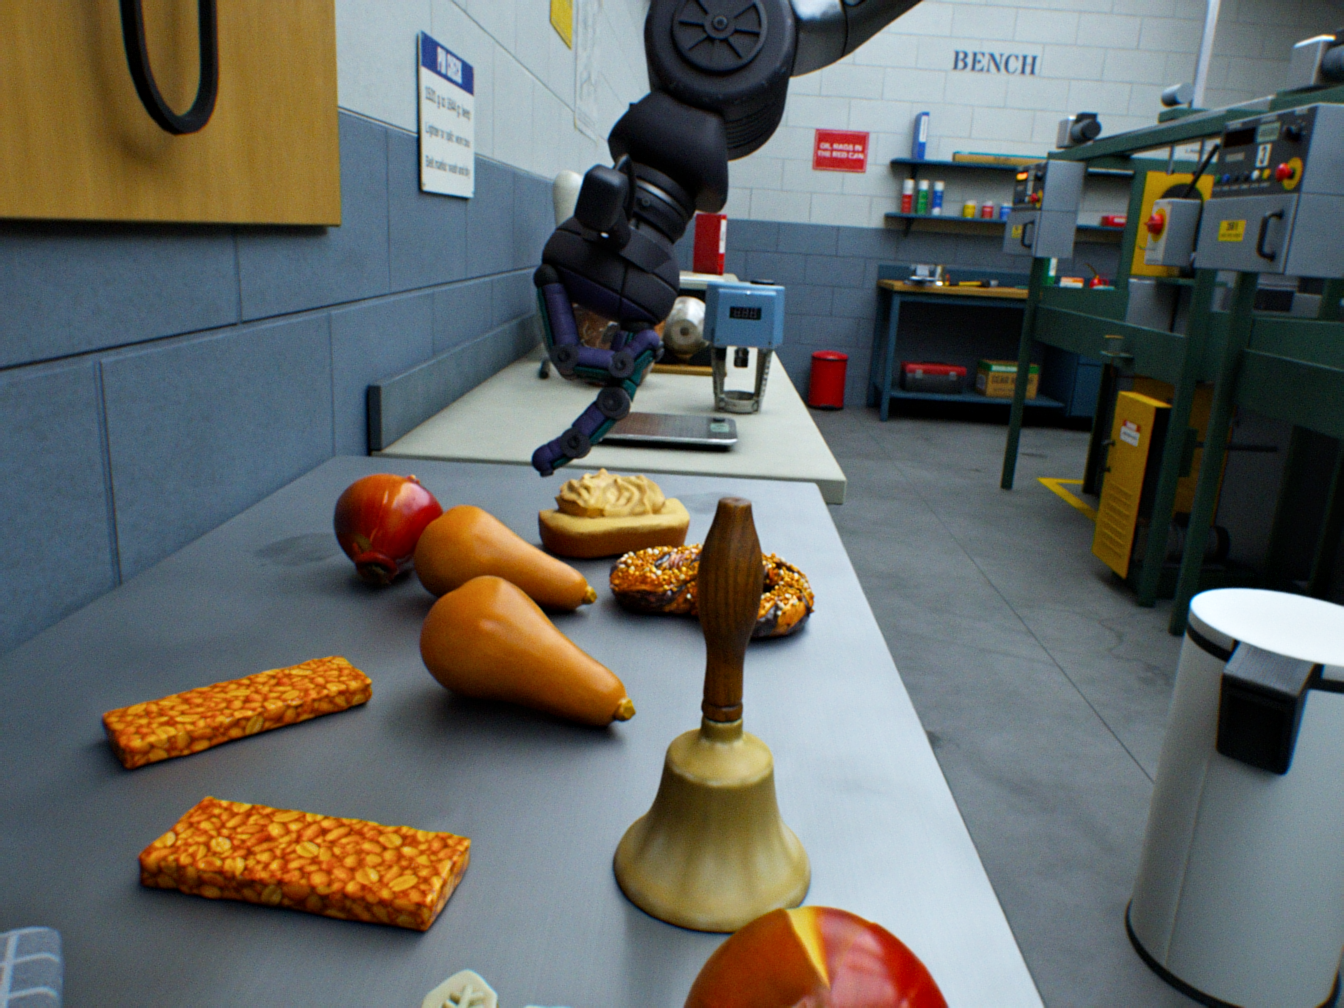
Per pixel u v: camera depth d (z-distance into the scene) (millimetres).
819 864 417
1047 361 6782
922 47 6346
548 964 351
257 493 888
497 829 427
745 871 381
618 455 1230
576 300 399
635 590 667
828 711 553
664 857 386
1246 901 1469
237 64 771
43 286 583
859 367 6863
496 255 1847
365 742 490
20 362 568
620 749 499
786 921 268
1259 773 1428
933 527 4034
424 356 1403
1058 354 6582
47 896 369
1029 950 1621
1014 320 6783
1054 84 6403
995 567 3574
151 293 698
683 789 383
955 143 6494
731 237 6642
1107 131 6476
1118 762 2245
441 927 366
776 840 393
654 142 384
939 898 400
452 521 647
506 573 647
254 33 796
